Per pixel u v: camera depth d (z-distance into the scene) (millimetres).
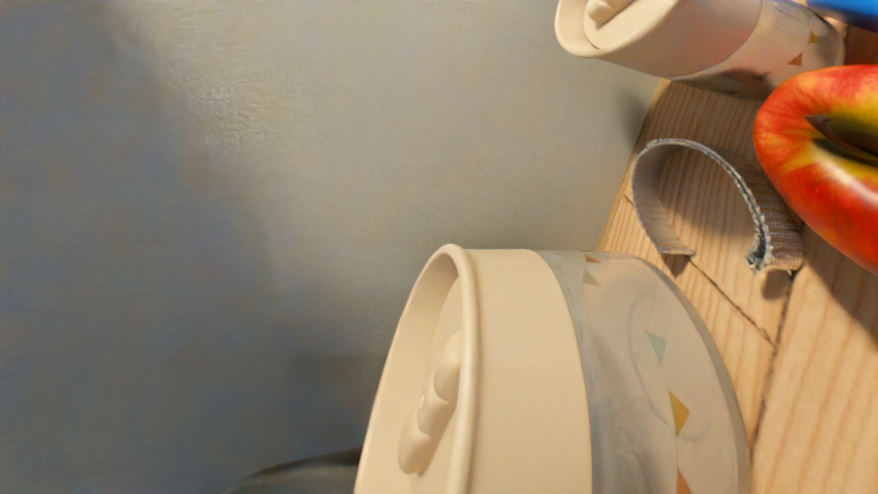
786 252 90
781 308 92
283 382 108
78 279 91
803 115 72
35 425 86
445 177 134
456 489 53
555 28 124
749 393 88
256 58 110
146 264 97
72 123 92
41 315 88
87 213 92
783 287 94
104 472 91
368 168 123
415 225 128
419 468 72
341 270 117
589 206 163
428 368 94
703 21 77
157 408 96
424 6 135
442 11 138
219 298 103
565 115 160
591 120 166
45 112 90
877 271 56
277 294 109
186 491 97
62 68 92
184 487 97
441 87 136
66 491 88
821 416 76
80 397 90
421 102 132
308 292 113
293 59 115
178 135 101
